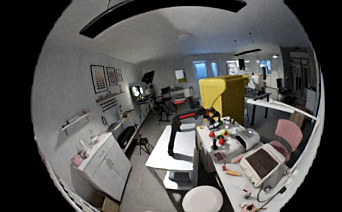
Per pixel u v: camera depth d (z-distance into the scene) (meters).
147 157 1.668
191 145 0.928
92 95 1.181
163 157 0.823
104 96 1.546
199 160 1.397
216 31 1.712
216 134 0.913
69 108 0.626
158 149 0.955
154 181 1.089
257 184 0.228
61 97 0.476
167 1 0.307
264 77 3.415
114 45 1.382
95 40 0.851
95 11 0.302
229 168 0.482
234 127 0.896
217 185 0.839
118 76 2.204
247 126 1.849
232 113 1.542
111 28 0.813
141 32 1.320
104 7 0.337
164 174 1.223
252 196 0.192
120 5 0.215
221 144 0.716
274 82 3.696
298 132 0.279
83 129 0.841
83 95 0.951
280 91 1.893
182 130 1.259
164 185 0.901
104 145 0.920
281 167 0.216
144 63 4.030
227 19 1.083
